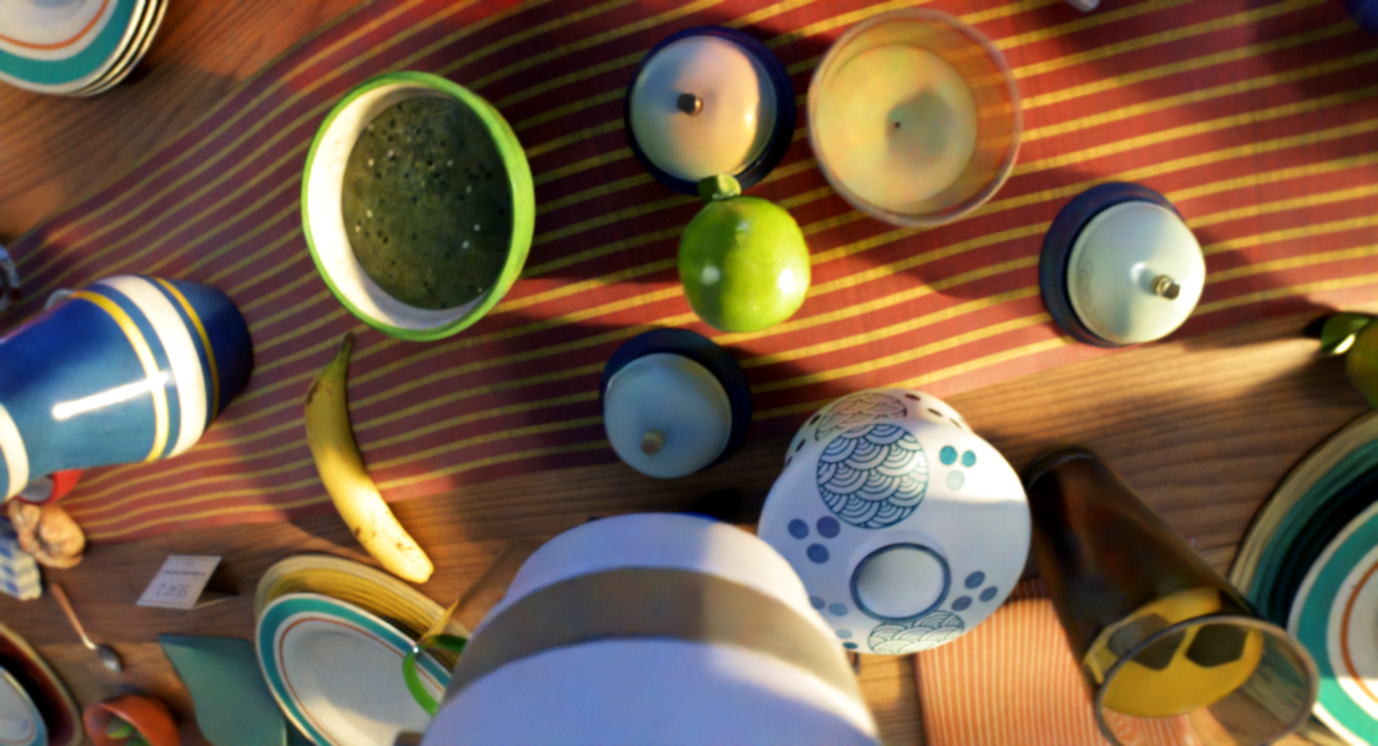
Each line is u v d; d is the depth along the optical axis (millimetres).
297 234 364
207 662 564
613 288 332
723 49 251
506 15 295
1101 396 295
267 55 331
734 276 255
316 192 288
